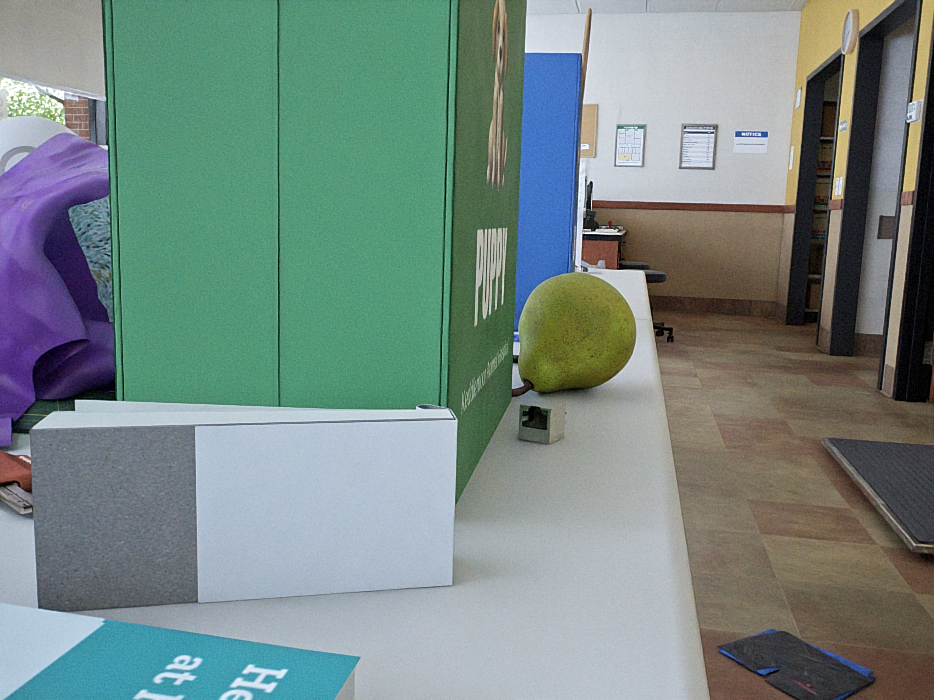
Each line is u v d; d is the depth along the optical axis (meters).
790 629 1.803
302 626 0.209
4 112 4.538
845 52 5.612
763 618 1.850
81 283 0.448
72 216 0.429
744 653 1.682
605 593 0.232
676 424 3.609
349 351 0.276
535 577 0.241
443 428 0.227
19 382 0.422
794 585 2.025
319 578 0.225
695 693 0.186
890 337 4.419
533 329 0.489
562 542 0.268
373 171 0.267
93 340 0.433
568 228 0.743
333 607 0.219
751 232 7.939
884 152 5.530
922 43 4.190
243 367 0.283
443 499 0.230
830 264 5.877
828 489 2.777
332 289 0.274
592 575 0.244
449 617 0.216
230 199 0.275
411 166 0.264
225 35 0.268
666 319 7.523
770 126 7.778
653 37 7.864
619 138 8.045
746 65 7.744
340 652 0.197
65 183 0.423
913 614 1.892
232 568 0.219
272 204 0.273
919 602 1.954
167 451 0.212
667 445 0.396
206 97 0.272
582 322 0.477
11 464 0.308
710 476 2.880
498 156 0.363
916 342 4.182
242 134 0.272
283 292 0.277
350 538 0.225
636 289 1.283
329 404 0.280
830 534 2.370
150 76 0.274
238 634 0.204
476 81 0.294
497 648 0.201
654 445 0.388
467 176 0.286
